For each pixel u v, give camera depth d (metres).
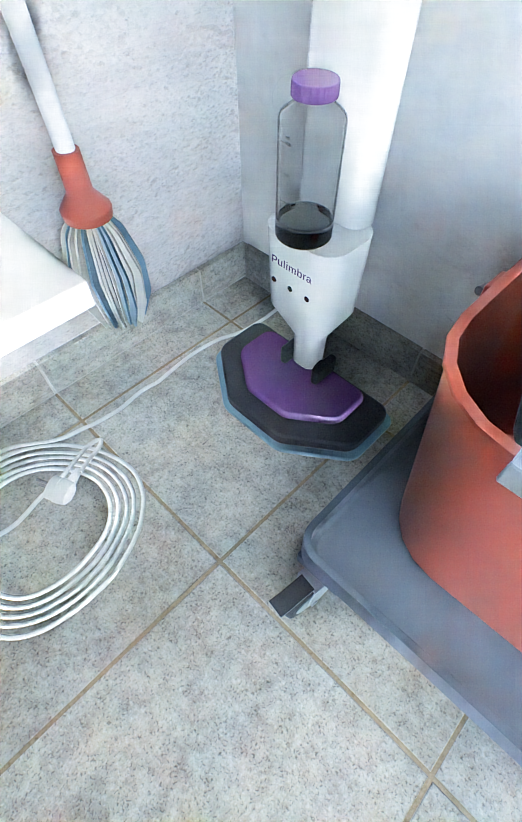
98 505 0.647
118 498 0.647
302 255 0.509
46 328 0.250
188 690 0.519
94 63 0.526
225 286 0.916
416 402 0.764
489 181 0.512
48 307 0.243
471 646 0.423
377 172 0.458
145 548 0.613
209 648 0.544
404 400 0.766
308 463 0.693
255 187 0.778
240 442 0.712
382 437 0.722
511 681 0.408
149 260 0.749
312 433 0.684
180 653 0.541
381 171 0.462
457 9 0.444
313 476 0.680
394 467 0.531
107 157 0.598
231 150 0.738
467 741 0.498
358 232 0.521
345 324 0.813
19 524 0.629
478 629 0.432
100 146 0.583
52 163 0.554
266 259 0.859
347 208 0.490
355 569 0.462
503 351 0.444
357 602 0.420
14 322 0.234
